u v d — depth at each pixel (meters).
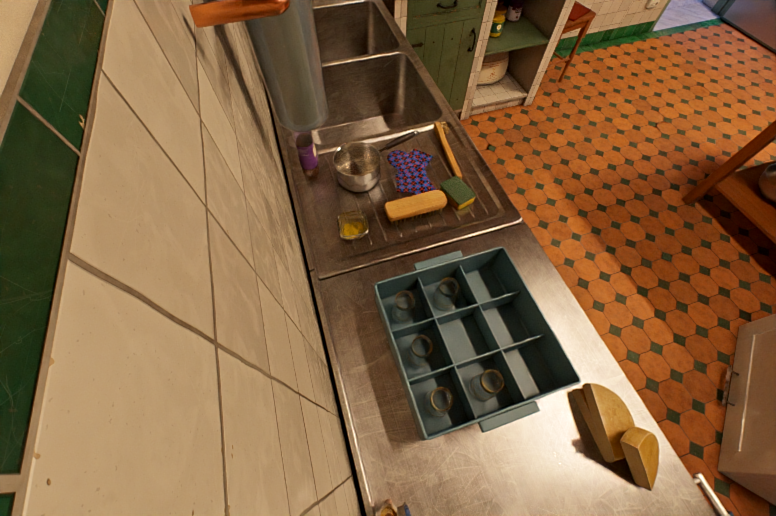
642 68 2.853
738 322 1.742
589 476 0.657
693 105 2.609
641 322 1.742
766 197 1.870
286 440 0.267
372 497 0.641
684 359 1.649
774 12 2.880
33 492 0.072
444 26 1.896
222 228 0.255
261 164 0.567
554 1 2.071
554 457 0.673
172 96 0.227
